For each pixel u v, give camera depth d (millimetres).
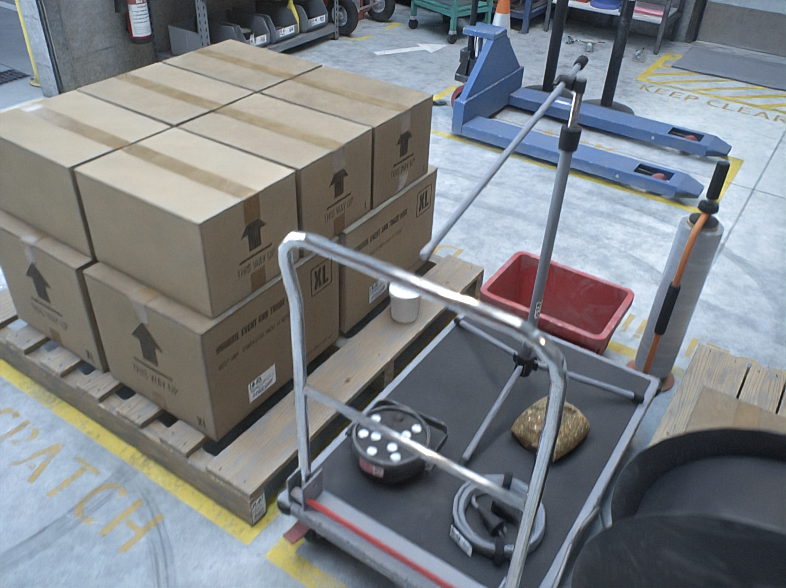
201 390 1653
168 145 1708
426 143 2116
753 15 4815
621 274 2621
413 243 2272
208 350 1577
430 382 1837
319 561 1623
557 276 2270
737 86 4335
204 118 1848
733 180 3288
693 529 1008
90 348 1889
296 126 1828
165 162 1632
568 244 2778
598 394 1824
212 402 1662
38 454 1842
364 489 1555
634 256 2725
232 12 4337
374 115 1906
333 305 1977
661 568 1081
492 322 925
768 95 4226
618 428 1730
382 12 5117
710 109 4007
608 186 3191
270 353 1795
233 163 1642
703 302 2497
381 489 1556
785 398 1941
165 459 1786
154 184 1547
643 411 1785
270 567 1606
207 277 1501
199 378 1630
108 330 1780
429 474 1542
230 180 1572
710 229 1818
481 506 1530
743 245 2821
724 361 2057
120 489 1762
